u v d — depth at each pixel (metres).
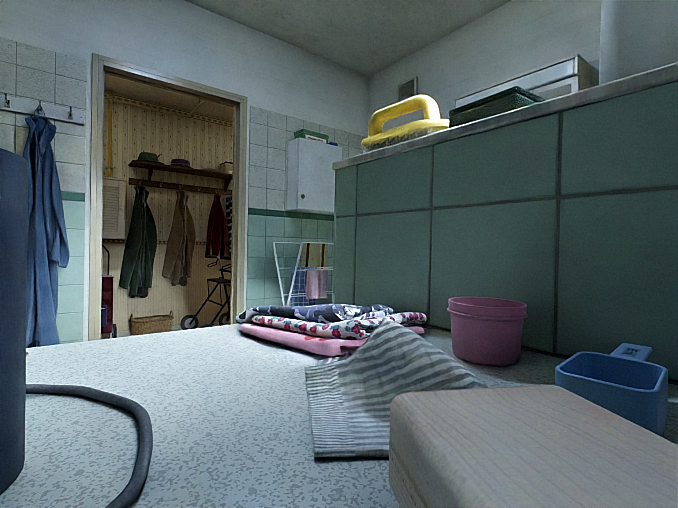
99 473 0.157
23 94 1.841
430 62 2.729
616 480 0.088
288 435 0.191
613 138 0.316
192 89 2.339
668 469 0.093
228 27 2.482
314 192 2.731
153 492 0.145
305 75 2.866
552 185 0.355
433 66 2.707
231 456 0.171
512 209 0.386
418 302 0.487
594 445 0.104
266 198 2.676
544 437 0.108
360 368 0.225
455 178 0.443
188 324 4.145
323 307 0.372
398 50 2.832
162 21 2.231
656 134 0.293
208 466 0.163
